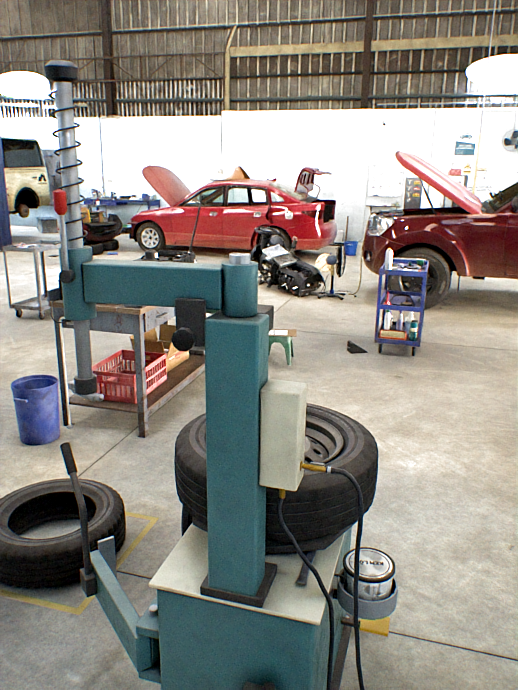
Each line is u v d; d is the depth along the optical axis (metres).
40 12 15.035
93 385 1.483
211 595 1.533
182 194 12.141
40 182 13.734
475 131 12.745
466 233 6.972
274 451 1.385
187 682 1.657
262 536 1.514
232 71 14.102
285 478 1.396
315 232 10.752
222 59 14.060
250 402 1.350
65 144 1.312
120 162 15.295
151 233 11.754
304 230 10.725
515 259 6.879
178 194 11.996
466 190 7.357
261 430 1.379
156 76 14.626
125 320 3.618
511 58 12.402
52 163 15.822
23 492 2.799
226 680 1.613
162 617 1.616
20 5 15.154
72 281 1.382
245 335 1.308
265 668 1.561
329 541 1.677
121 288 1.366
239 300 1.317
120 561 2.620
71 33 14.973
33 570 2.389
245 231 10.949
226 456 1.409
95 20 14.705
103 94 15.182
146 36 14.426
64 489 2.863
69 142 1.313
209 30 13.991
